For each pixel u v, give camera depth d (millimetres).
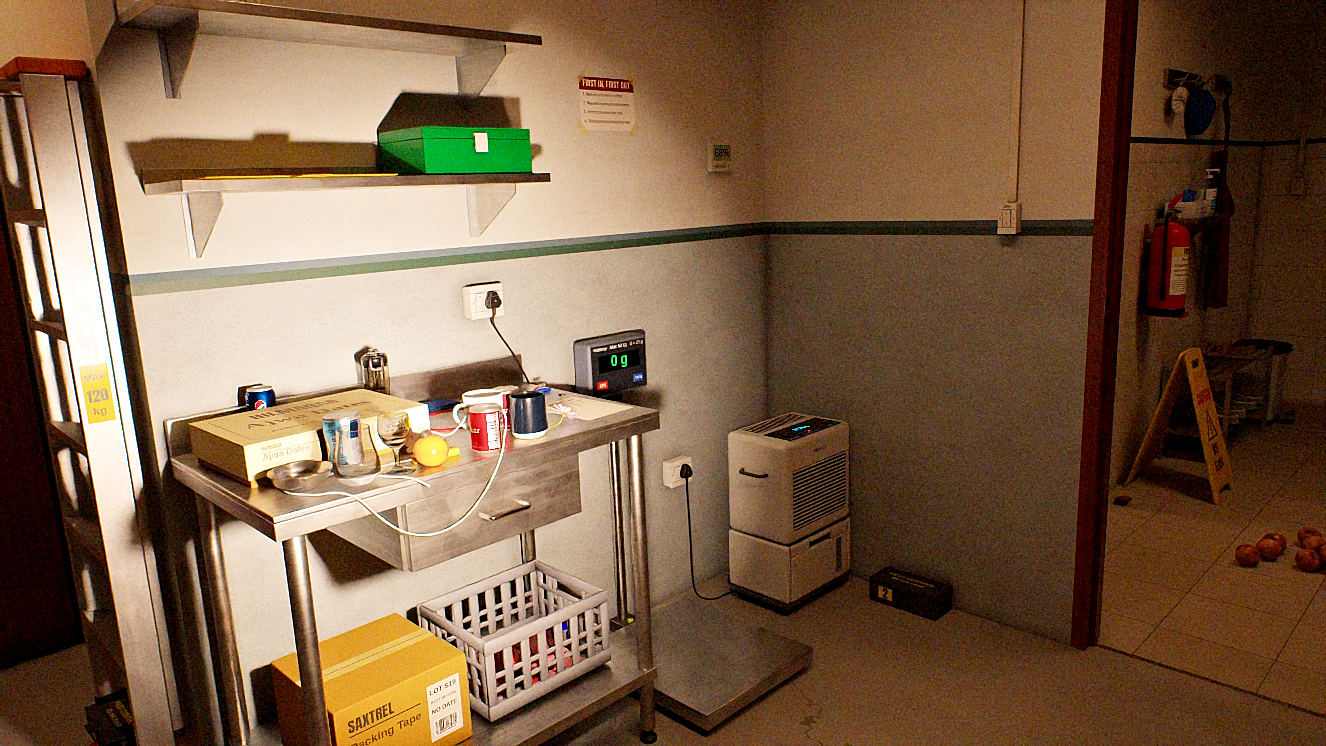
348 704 1736
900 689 2418
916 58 2638
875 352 2910
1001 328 2590
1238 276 5003
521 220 2414
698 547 3088
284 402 1995
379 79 2087
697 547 3085
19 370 2654
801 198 3018
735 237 3042
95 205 1773
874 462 2985
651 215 2754
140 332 1792
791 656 2480
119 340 1830
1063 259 2431
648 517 2895
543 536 2592
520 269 2429
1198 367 3762
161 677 1937
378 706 1774
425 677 1847
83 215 1740
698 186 2887
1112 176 2310
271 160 1935
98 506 1815
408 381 2207
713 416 3066
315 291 2035
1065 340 2464
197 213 1795
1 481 2654
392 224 2151
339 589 2159
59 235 1716
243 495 1582
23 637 2738
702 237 2926
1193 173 4202
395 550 1689
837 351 3017
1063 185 2399
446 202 2247
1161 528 3435
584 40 2496
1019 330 2552
